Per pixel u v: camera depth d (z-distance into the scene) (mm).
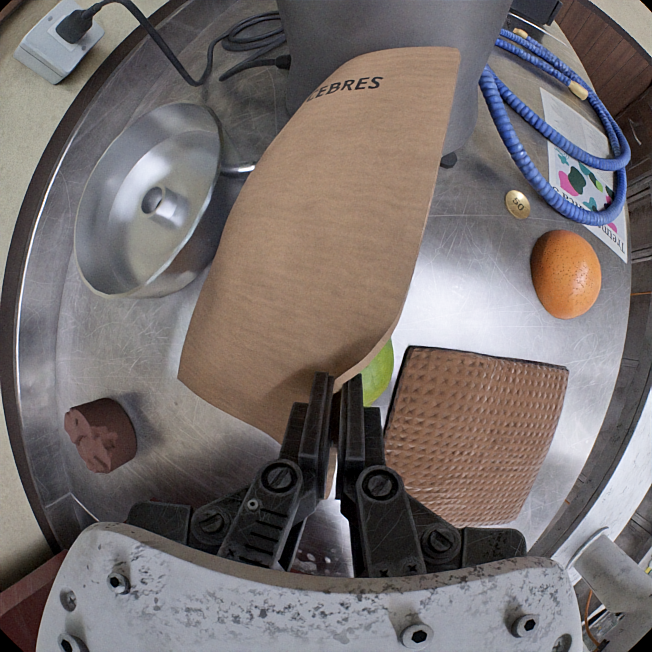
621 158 108
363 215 80
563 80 125
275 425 136
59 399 199
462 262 155
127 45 122
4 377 130
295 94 133
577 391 143
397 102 68
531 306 149
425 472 148
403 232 75
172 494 179
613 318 137
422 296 158
